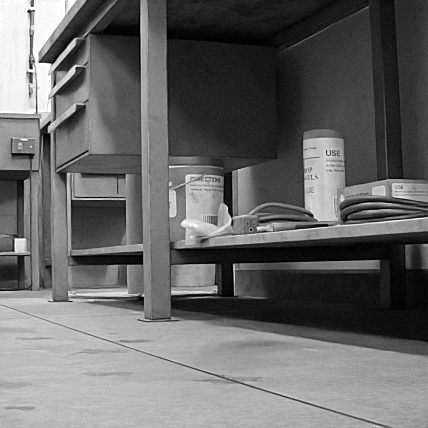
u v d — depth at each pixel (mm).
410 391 814
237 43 2872
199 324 1801
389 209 1246
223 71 2667
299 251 2052
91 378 967
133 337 1508
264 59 2720
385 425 651
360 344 1290
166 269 1922
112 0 2257
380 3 2171
